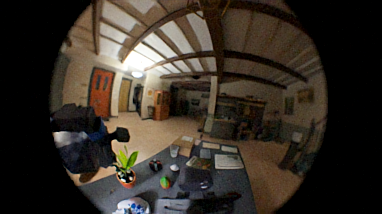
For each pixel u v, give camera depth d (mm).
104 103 1636
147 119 3344
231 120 2458
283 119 1059
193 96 7488
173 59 1946
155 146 1485
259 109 1984
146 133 2026
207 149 672
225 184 185
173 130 2865
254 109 2111
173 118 5017
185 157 516
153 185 162
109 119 1709
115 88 2086
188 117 6149
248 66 1523
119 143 949
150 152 1188
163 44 1347
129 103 3965
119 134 114
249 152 1177
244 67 1679
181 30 871
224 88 2784
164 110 4172
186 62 2324
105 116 1675
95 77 953
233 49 1142
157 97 3759
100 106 1416
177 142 612
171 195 124
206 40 1127
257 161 698
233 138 2329
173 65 2566
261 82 1789
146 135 1897
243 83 2397
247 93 2311
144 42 1128
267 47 456
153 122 3331
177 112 6249
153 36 990
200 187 165
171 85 5199
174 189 171
